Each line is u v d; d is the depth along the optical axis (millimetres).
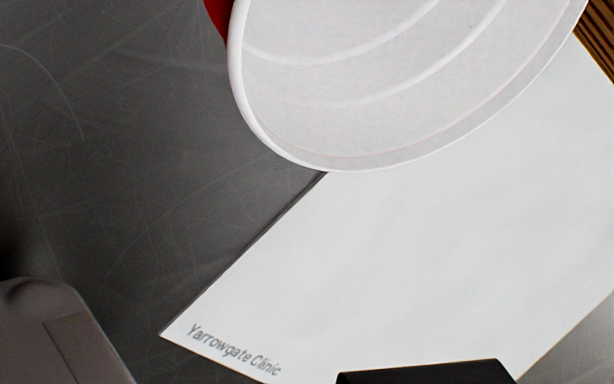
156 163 367
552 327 555
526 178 466
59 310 345
